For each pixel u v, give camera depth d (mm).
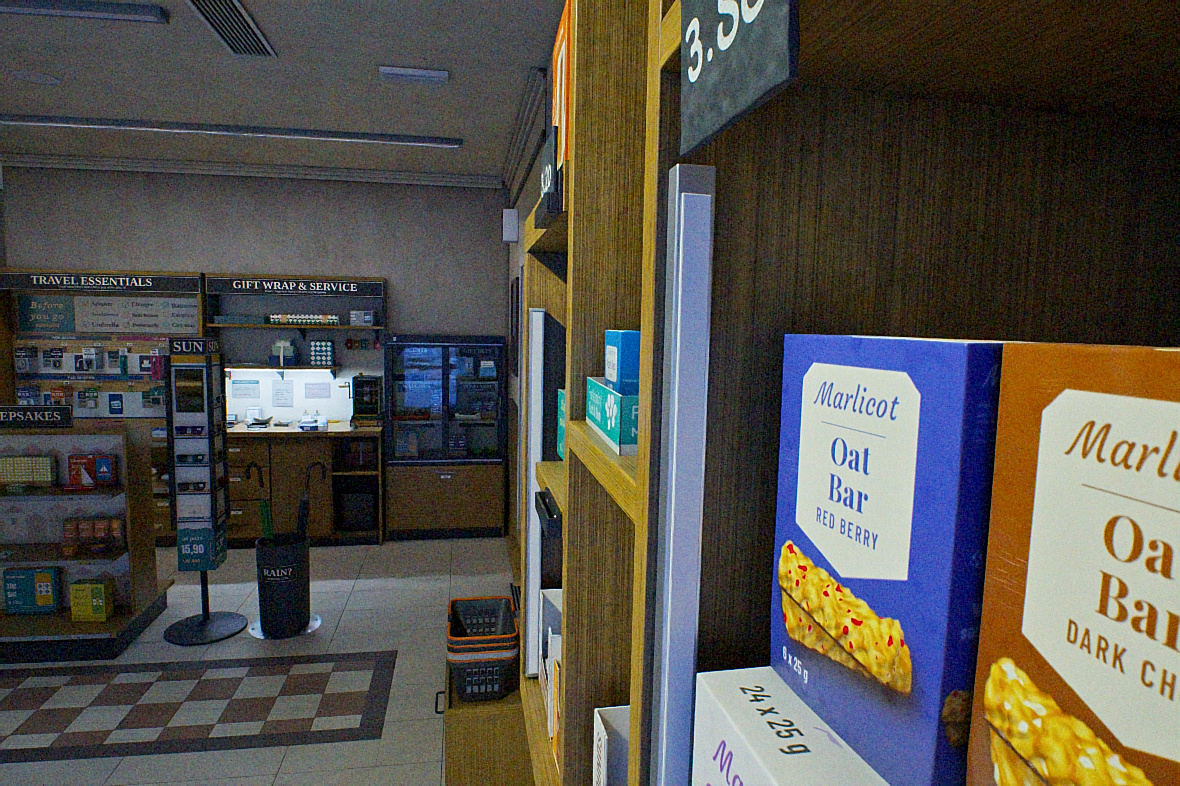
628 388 464
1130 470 141
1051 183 329
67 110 3944
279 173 5405
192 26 2787
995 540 182
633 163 523
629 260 530
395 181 5574
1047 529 163
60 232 5173
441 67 3234
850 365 234
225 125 4248
